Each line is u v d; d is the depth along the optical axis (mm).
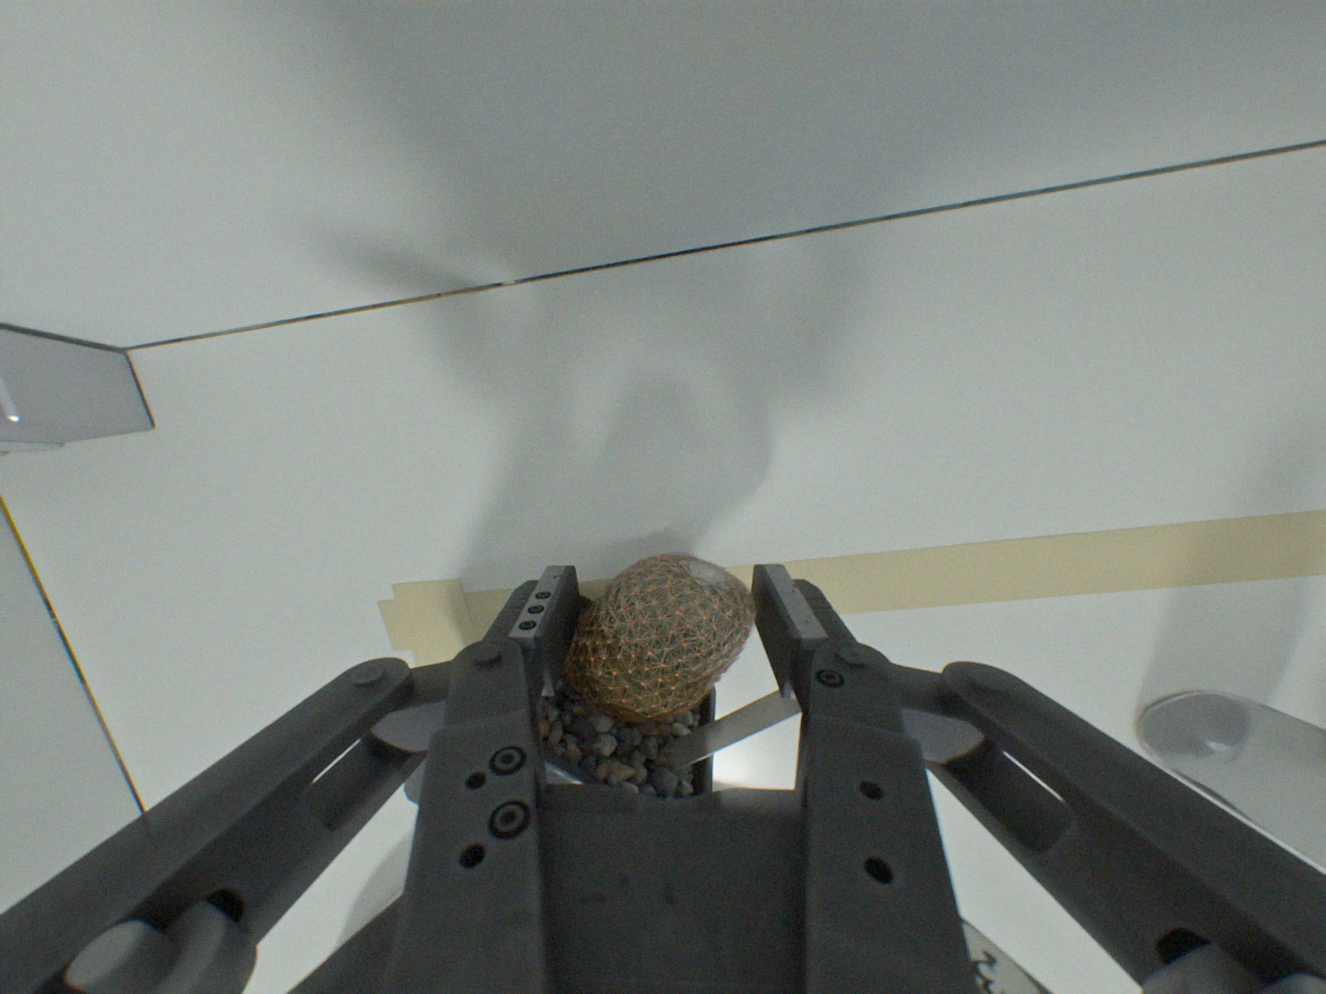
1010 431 136
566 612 109
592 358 143
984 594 146
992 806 66
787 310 135
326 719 66
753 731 102
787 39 69
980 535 142
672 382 142
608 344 142
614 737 111
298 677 177
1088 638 145
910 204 122
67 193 83
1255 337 125
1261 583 137
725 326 137
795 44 70
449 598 164
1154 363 129
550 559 158
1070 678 149
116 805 191
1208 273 123
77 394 141
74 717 183
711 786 110
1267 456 130
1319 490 131
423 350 147
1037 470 137
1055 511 139
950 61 77
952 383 135
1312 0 73
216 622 176
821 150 96
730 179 102
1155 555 138
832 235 130
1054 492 138
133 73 63
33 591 178
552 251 125
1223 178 119
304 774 59
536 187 97
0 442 150
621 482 150
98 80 63
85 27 56
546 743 99
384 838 189
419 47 64
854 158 100
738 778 167
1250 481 132
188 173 82
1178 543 137
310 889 198
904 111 87
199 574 172
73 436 156
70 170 78
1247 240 121
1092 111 94
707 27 66
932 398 136
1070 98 89
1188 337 127
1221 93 93
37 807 169
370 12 58
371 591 167
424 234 110
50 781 174
